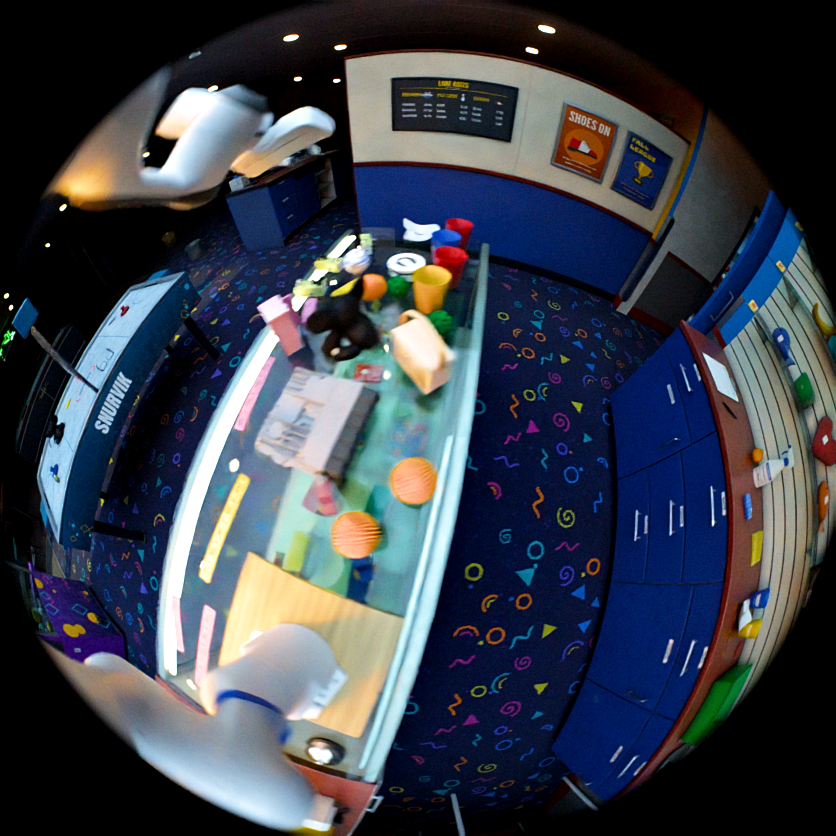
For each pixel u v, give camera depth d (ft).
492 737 2.231
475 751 2.053
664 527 2.571
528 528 4.185
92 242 5.977
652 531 2.808
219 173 0.541
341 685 0.971
